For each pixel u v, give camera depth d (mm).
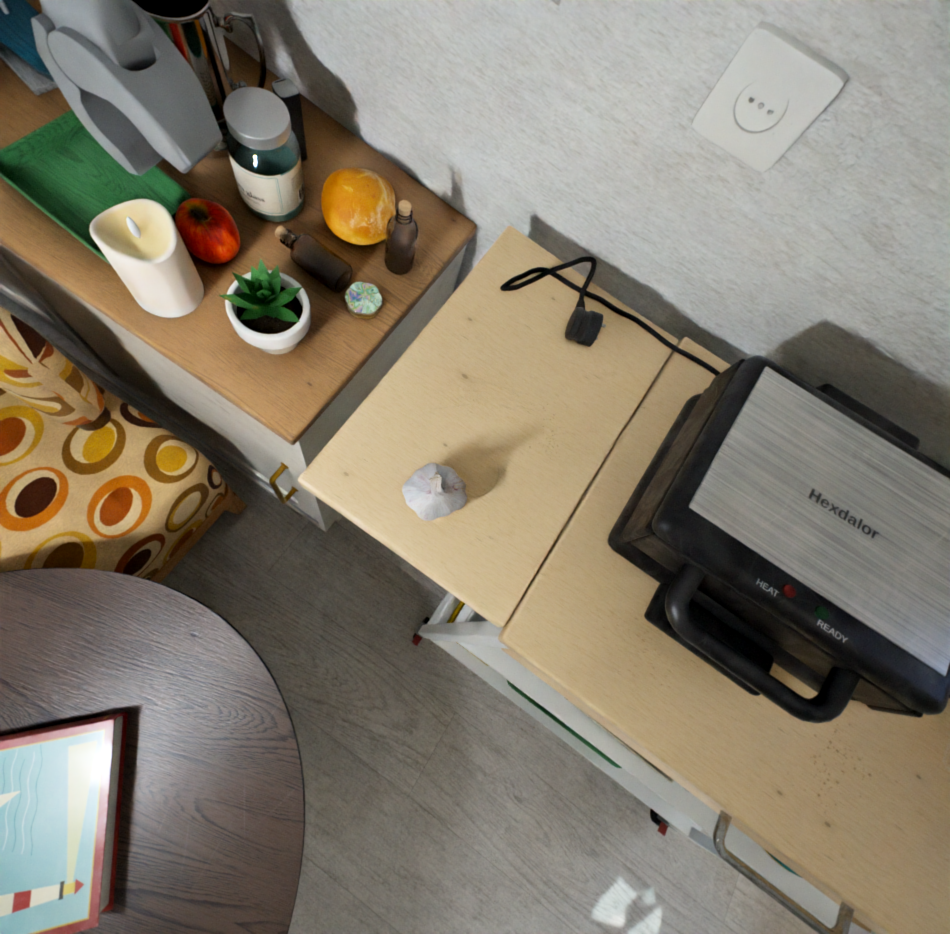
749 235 574
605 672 517
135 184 690
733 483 461
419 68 644
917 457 500
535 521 550
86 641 727
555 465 573
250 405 636
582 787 1288
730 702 530
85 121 546
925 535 475
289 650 1265
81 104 531
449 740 1267
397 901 1167
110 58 496
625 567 552
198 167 717
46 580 740
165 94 526
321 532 1354
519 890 1209
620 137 570
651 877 1261
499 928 1184
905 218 494
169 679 728
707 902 1267
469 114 650
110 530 891
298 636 1276
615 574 548
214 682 735
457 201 763
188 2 647
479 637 634
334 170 753
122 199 681
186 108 543
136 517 907
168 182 675
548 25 532
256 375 648
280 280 589
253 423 812
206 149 566
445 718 1278
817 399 500
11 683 702
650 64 508
